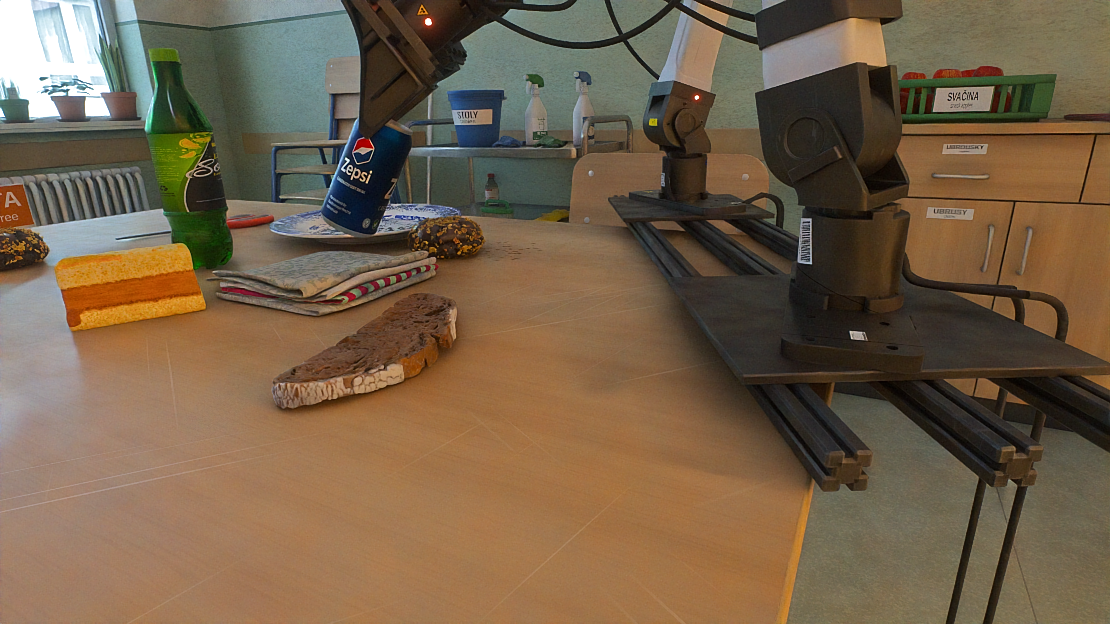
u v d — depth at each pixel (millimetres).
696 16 569
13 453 310
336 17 3023
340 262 623
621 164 1147
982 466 266
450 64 749
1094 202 1545
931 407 300
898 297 377
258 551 235
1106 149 1505
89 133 2989
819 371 318
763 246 723
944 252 1727
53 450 312
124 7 3134
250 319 507
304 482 279
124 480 284
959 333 365
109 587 219
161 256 507
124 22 3168
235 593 215
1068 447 1675
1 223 832
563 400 352
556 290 567
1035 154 1571
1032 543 1317
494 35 2659
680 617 200
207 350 442
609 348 427
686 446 301
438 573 222
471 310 516
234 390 376
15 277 666
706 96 801
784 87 370
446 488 272
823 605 1168
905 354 312
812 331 346
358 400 358
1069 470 1572
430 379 384
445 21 573
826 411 289
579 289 569
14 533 249
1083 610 1142
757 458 289
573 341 441
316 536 243
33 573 227
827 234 374
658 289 562
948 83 1671
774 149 383
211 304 551
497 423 328
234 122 3583
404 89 575
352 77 2889
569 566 224
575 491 268
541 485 272
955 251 1714
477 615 203
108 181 2984
